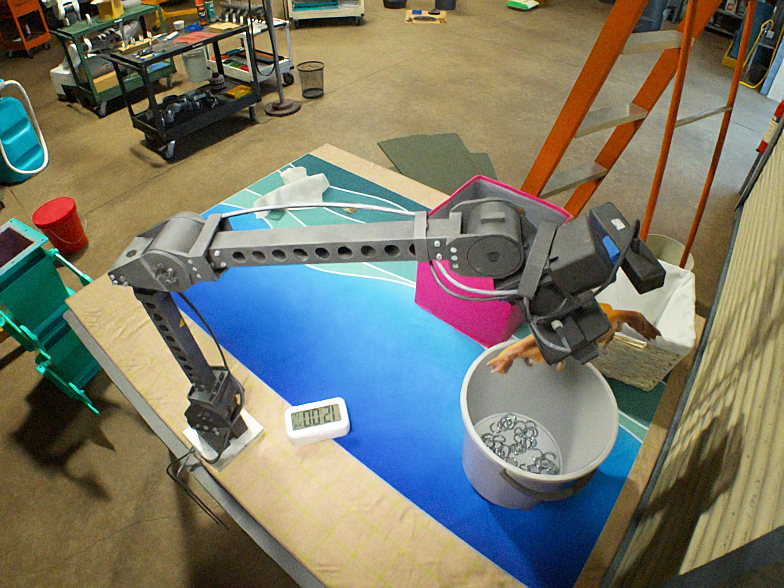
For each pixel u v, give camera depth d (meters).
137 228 2.840
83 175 3.326
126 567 1.470
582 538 0.823
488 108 4.072
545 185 1.580
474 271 0.477
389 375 1.093
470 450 0.806
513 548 0.816
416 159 3.386
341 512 0.868
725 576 0.662
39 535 1.514
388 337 1.173
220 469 0.912
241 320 1.208
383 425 1.002
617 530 0.830
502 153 3.494
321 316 1.220
